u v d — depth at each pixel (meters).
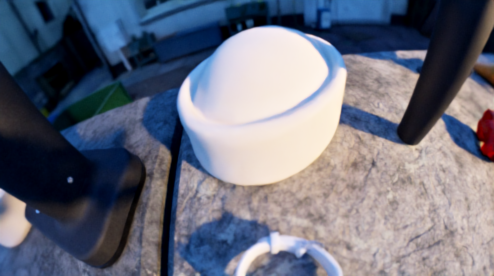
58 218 0.102
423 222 0.102
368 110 0.200
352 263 0.101
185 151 0.205
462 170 0.115
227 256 0.122
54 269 0.102
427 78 0.104
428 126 0.123
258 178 0.145
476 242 0.066
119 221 0.133
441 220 0.096
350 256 0.105
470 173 0.109
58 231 0.108
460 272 0.059
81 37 5.002
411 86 0.218
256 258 0.118
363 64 0.278
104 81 3.510
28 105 0.078
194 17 2.953
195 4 2.733
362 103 0.210
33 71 2.894
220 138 0.118
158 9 2.787
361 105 0.208
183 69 2.704
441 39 0.077
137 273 0.113
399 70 0.252
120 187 0.146
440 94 0.097
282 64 0.124
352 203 0.134
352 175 0.151
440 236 0.087
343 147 0.173
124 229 0.134
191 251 0.127
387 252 0.098
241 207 0.150
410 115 0.137
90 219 0.120
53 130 0.107
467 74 0.072
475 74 0.220
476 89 0.189
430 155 0.141
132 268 0.116
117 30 2.575
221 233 0.136
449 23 0.064
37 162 0.081
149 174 0.190
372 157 0.158
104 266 0.109
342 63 0.150
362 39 2.528
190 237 0.136
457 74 0.077
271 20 3.207
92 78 4.205
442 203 0.105
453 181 0.113
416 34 2.791
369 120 0.190
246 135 0.113
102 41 2.789
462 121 0.153
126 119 0.283
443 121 0.163
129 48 3.092
